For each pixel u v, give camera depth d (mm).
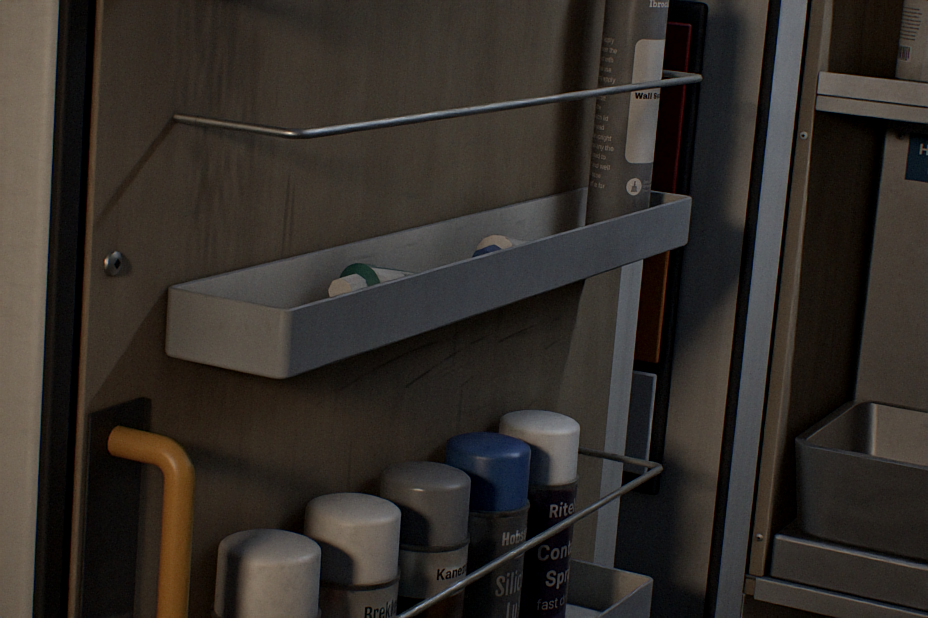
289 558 1225
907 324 2233
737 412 1976
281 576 1222
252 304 1148
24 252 1092
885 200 2226
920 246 2216
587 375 1758
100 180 1104
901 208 2219
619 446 1877
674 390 1998
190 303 1166
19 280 1096
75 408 1124
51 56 1070
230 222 1224
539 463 1560
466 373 1545
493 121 1519
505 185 1554
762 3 1910
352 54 1321
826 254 2113
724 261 1959
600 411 1797
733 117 1936
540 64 1576
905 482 2011
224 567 1233
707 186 1956
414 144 1415
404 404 1462
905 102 1956
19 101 1081
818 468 2047
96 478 1139
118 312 1137
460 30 1449
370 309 1222
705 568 2009
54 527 1117
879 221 2231
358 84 1333
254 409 1281
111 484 1153
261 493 1304
